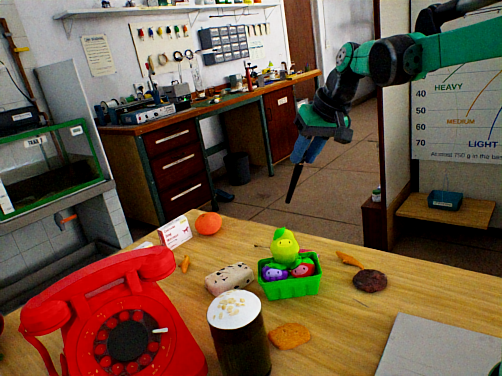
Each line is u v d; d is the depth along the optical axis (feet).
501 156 6.447
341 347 1.731
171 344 1.682
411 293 1.995
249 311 1.508
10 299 7.561
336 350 1.719
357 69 1.455
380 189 7.179
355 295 2.053
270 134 12.002
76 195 7.320
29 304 1.600
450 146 6.914
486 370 1.455
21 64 7.840
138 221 10.651
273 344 1.807
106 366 1.577
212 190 10.208
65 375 1.795
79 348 1.601
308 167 12.642
